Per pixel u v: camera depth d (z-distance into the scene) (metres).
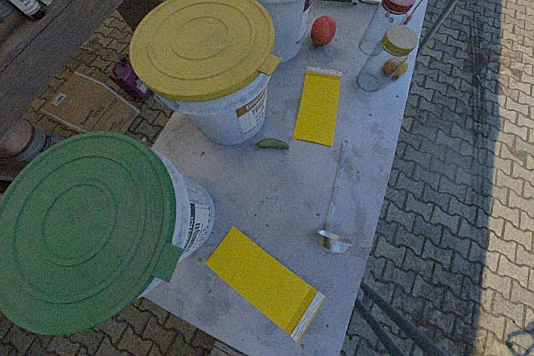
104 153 0.210
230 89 0.235
